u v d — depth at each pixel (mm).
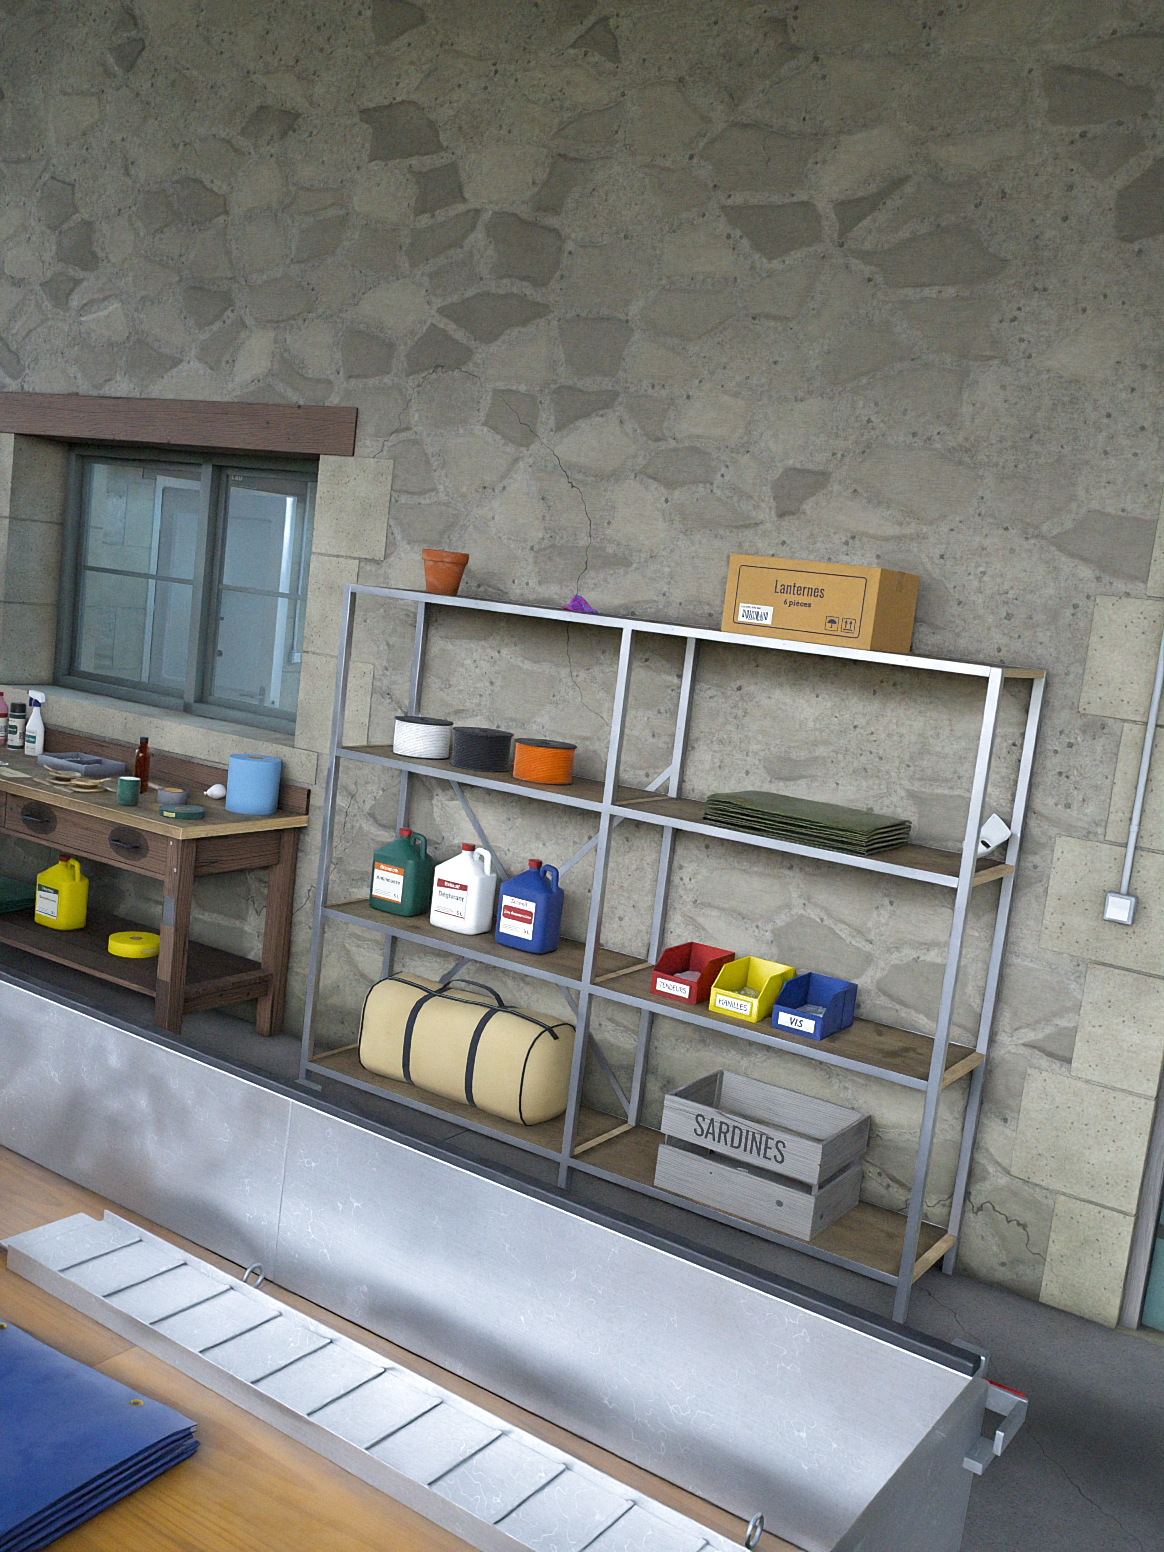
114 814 5220
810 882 4449
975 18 4052
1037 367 4008
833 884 4409
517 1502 2089
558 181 4812
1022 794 4058
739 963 4395
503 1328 2389
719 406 4536
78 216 6089
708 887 4640
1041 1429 3474
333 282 5356
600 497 4785
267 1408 2248
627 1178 4366
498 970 5105
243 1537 1990
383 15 5170
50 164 6167
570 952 4754
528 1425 2332
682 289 4585
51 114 6148
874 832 3971
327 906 4994
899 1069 3922
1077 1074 4042
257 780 5417
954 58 4089
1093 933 3999
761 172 4421
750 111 4430
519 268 4912
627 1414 2266
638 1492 2124
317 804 5527
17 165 6283
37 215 6229
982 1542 3021
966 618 4149
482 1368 2417
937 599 4192
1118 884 3957
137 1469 2059
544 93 4824
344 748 4912
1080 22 3903
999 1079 4164
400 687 5280
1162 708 3874
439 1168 2445
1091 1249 4045
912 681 4244
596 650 4822
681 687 4624
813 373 4362
